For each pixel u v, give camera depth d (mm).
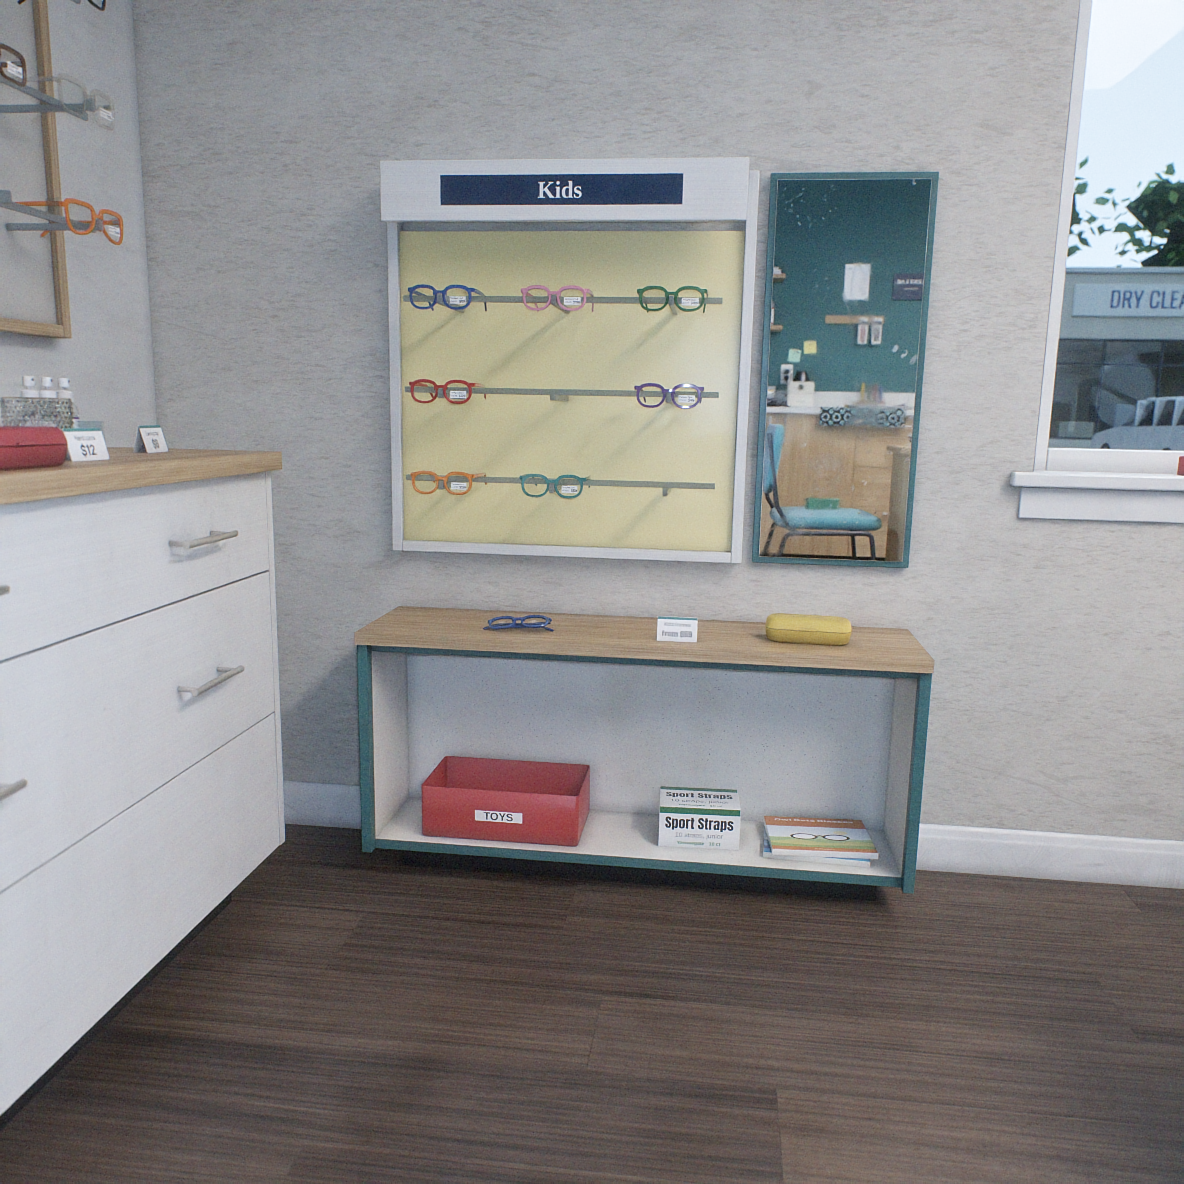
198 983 1524
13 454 1093
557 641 1725
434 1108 1263
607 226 1827
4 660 1076
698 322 1814
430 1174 1154
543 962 1602
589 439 1876
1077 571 1832
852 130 1747
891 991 1541
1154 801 1889
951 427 1814
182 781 1439
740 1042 1408
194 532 1441
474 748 2026
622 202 1694
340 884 1848
